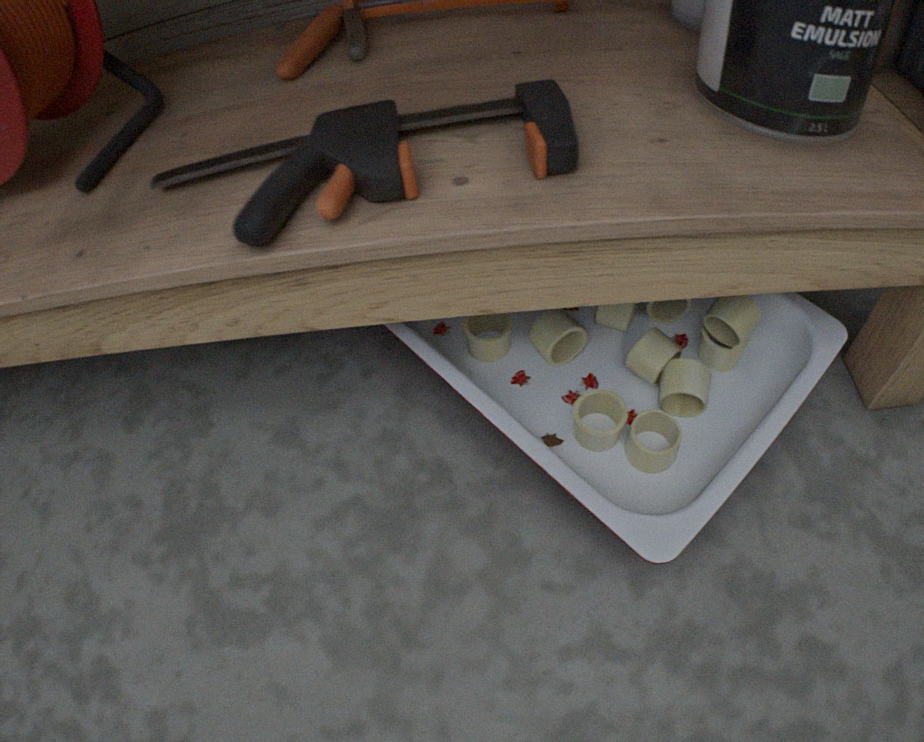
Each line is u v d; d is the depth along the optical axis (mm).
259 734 393
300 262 362
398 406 574
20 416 631
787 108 358
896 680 347
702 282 390
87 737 391
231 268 363
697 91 424
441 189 376
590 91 445
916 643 360
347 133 395
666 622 415
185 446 573
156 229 398
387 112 410
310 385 603
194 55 652
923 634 363
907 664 352
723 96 391
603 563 452
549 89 405
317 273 381
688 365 496
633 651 405
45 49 408
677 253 369
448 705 398
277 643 439
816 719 346
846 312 577
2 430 620
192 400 611
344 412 577
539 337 555
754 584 421
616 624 420
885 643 367
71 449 588
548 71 476
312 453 551
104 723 399
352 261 362
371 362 613
